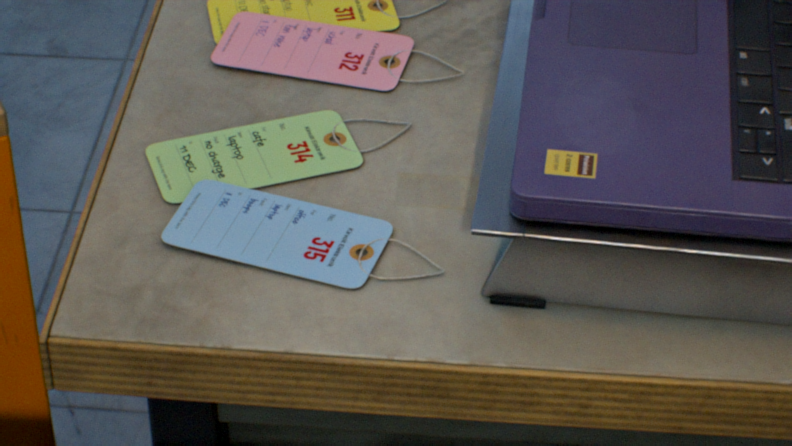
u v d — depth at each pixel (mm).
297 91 941
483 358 793
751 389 781
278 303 818
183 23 988
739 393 783
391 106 932
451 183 885
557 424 803
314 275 830
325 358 792
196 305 816
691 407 790
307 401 807
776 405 785
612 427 801
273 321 809
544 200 780
